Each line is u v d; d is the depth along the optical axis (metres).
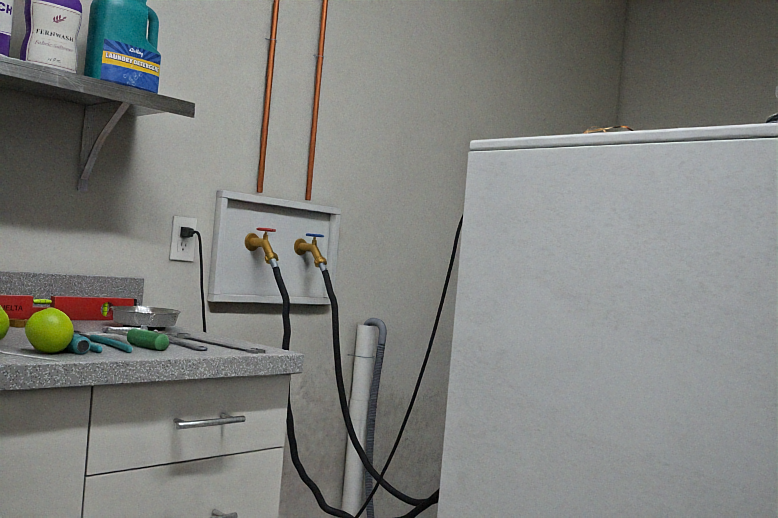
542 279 1.320
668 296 1.167
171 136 1.926
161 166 1.910
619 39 3.679
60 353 1.191
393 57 2.511
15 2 1.626
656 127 3.579
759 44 3.283
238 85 2.066
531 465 1.312
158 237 1.917
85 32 1.744
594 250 1.256
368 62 2.427
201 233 2.009
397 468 2.656
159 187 1.910
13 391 1.091
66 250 1.744
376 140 2.476
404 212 2.599
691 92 3.475
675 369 1.153
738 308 1.096
